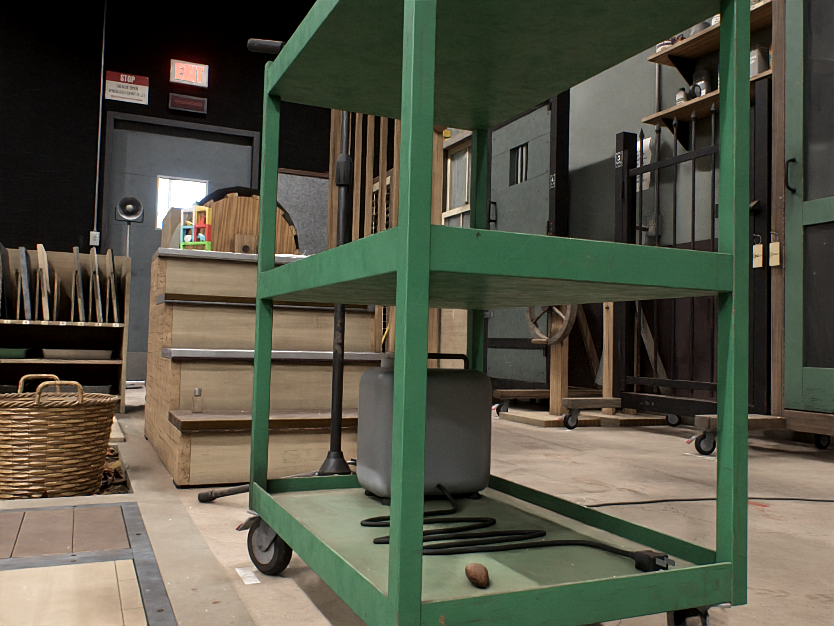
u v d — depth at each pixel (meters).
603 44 1.045
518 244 0.753
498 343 4.840
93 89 6.301
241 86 6.817
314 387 2.388
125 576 1.233
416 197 0.707
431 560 0.920
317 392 2.392
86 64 6.285
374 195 7.089
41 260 3.691
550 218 4.358
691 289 0.847
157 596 1.142
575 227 4.985
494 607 0.728
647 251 0.821
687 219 4.059
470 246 0.730
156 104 6.506
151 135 6.567
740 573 0.861
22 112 6.076
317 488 1.330
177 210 3.939
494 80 1.198
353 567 0.801
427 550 0.942
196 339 2.513
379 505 1.223
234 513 1.698
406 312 0.699
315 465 2.094
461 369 1.304
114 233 6.416
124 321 3.829
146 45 6.488
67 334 4.226
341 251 0.882
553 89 1.233
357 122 2.990
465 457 1.268
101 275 4.309
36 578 1.211
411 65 0.711
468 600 0.716
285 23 7.006
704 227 3.945
